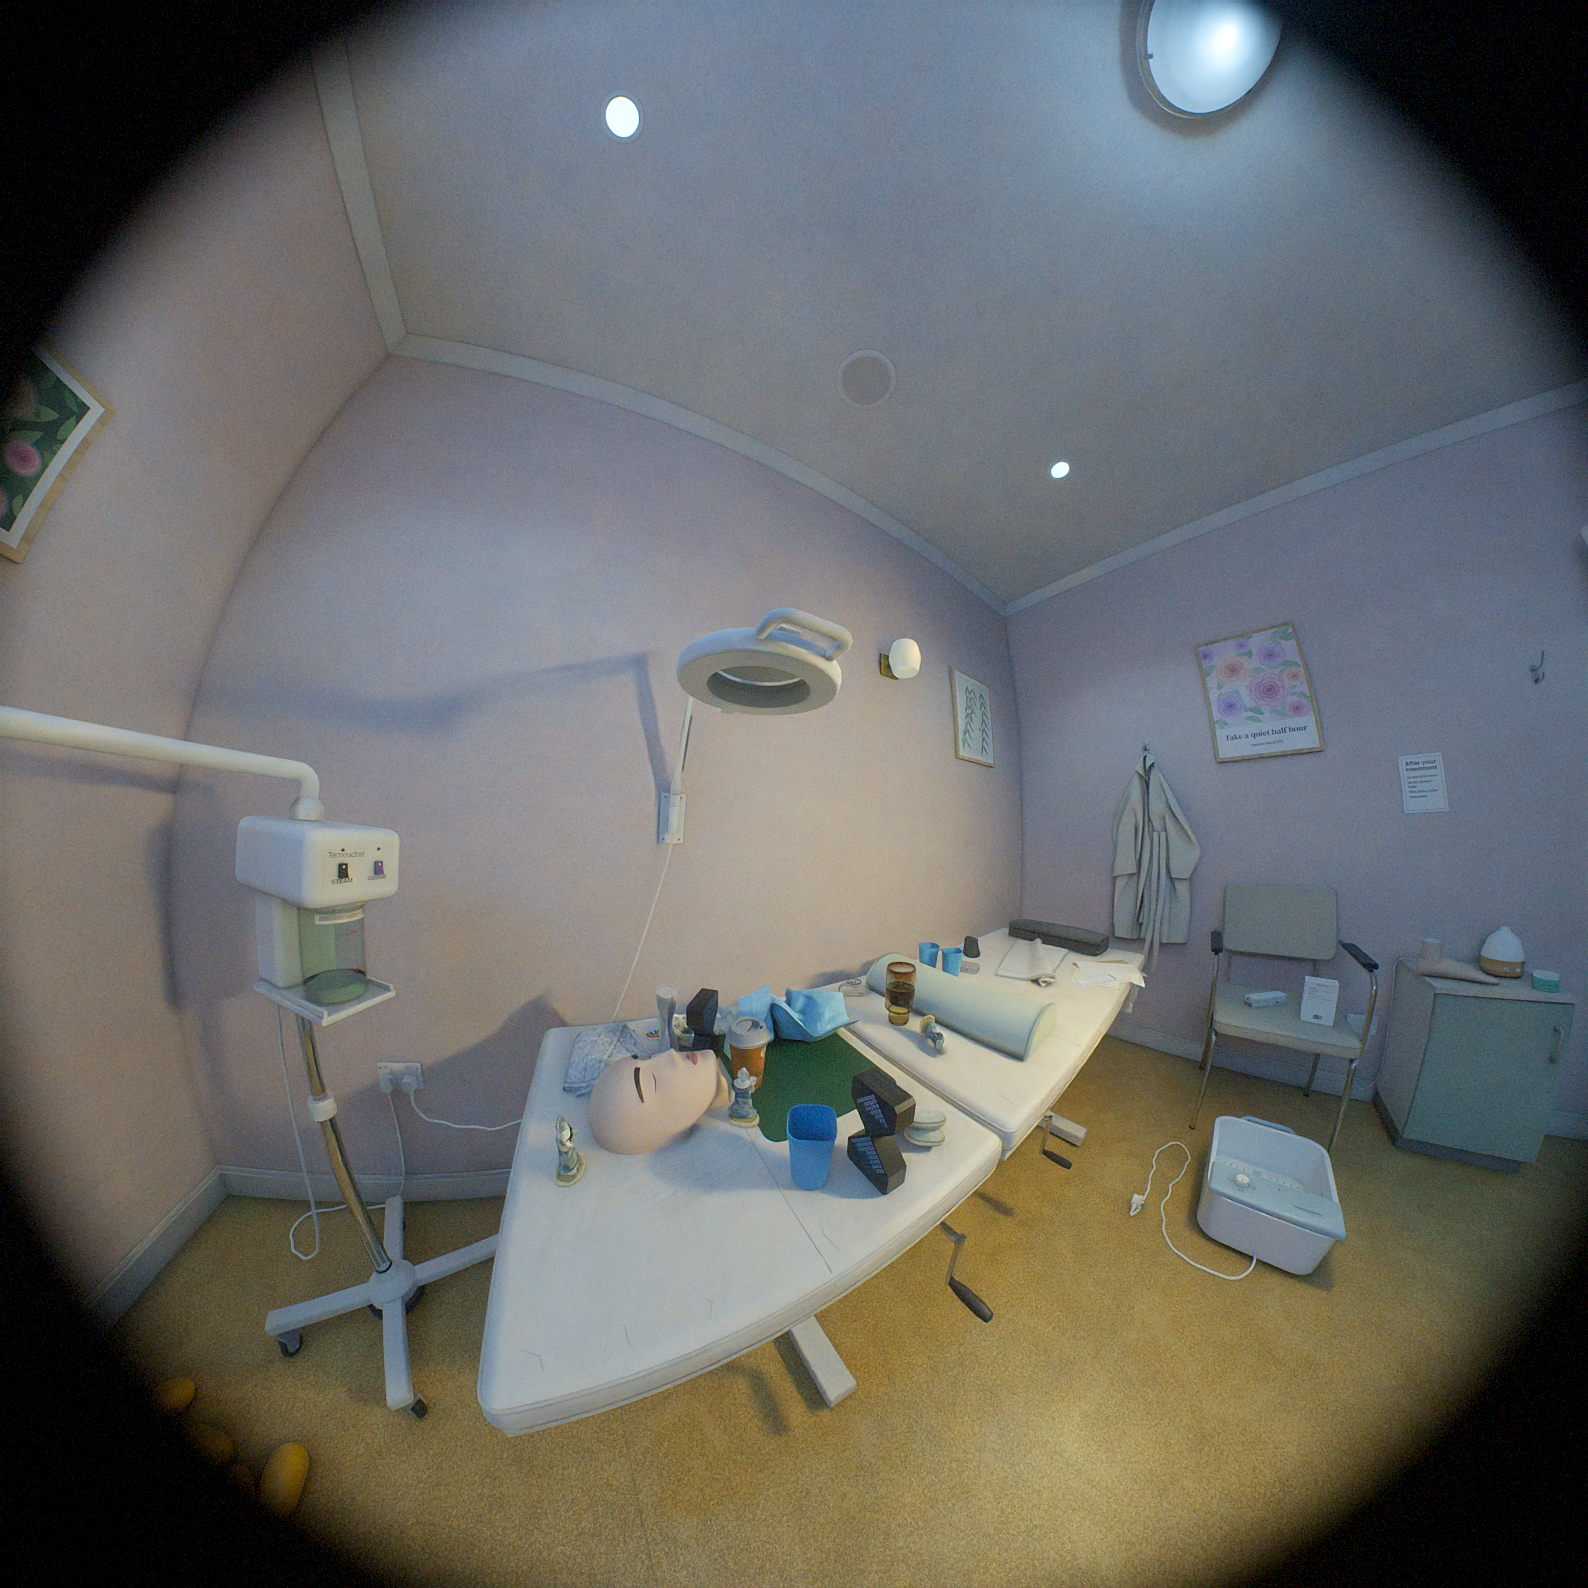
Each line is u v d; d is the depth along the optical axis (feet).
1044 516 4.321
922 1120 1.253
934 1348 0.930
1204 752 3.762
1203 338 1.266
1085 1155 2.297
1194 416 2.048
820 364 2.589
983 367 2.393
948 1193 0.965
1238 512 2.870
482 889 2.104
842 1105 1.532
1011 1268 1.391
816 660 1.094
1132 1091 2.993
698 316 2.003
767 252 1.470
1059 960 3.360
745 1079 1.414
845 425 3.358
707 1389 0.685
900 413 3.126
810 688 1.295
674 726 3.077
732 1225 0.820
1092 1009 2.253
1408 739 1.443
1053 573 5.562
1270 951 2.517
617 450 2.790
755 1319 0.504
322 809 0.974
